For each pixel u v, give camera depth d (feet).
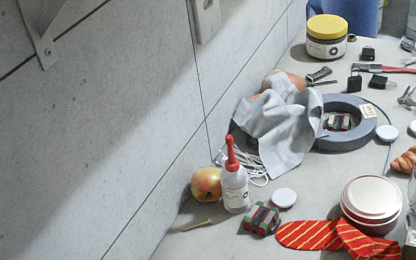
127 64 2.152
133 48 2.171
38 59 1.668
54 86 1.767
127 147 2.272
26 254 1.793
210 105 3.031
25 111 1.662
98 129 2.048
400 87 3.832
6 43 1.539
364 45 4.291
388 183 2.844
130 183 2.353
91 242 2.150
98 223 2.172
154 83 2.385
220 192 2.870
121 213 2.329
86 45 1.883
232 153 2.662
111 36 2.013
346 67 4.033
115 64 2.073
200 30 2.658
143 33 2.221
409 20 6.126
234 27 3.148
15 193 1.689
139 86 2.270
